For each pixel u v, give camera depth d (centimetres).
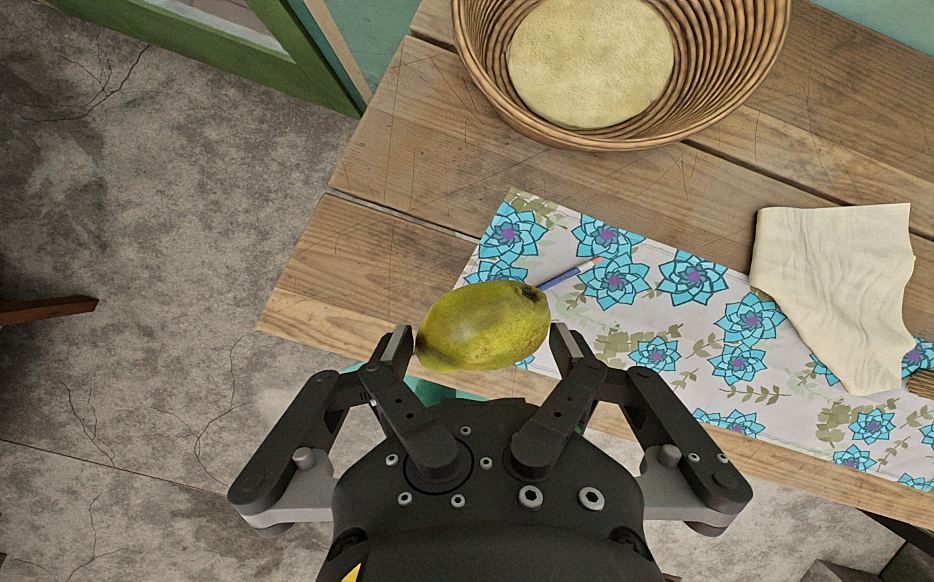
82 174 95.6
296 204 99.7
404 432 9.7
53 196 96.1
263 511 8.5
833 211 27.9
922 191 28.1
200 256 100.5
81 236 98.0
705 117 20.6
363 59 59.9
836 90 26.6
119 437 107.4
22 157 94.2
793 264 26.1
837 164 27.4
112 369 104.1
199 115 94.9
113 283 100.4
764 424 30.5
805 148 27.1
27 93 92.0
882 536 127.9
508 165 26.1
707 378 29.5
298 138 97.1
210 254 100.6
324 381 12.8
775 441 30.8
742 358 29.4
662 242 27.6
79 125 93.8
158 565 114.5
